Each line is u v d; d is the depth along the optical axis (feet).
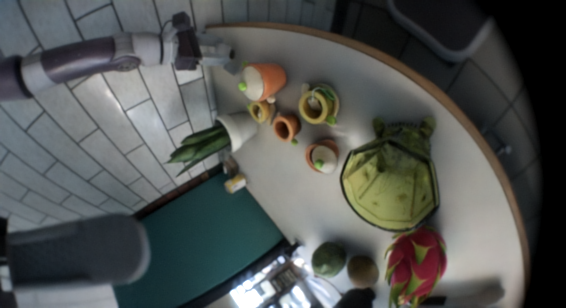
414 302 0.184
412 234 0.328
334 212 0.944
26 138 0.595
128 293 1.889
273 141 1.206
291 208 1.524
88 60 0.388
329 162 0.610
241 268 2.076
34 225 1.088
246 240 2.292
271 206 1.999
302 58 0.540
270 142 1.253
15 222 0.800
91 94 0.855
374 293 0.735
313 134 0.794
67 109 0.779
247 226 2.407
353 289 0.875
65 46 0.267
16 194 0.714
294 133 0.814
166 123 1.612
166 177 2.329
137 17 0.597
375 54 0.260
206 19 0.875
